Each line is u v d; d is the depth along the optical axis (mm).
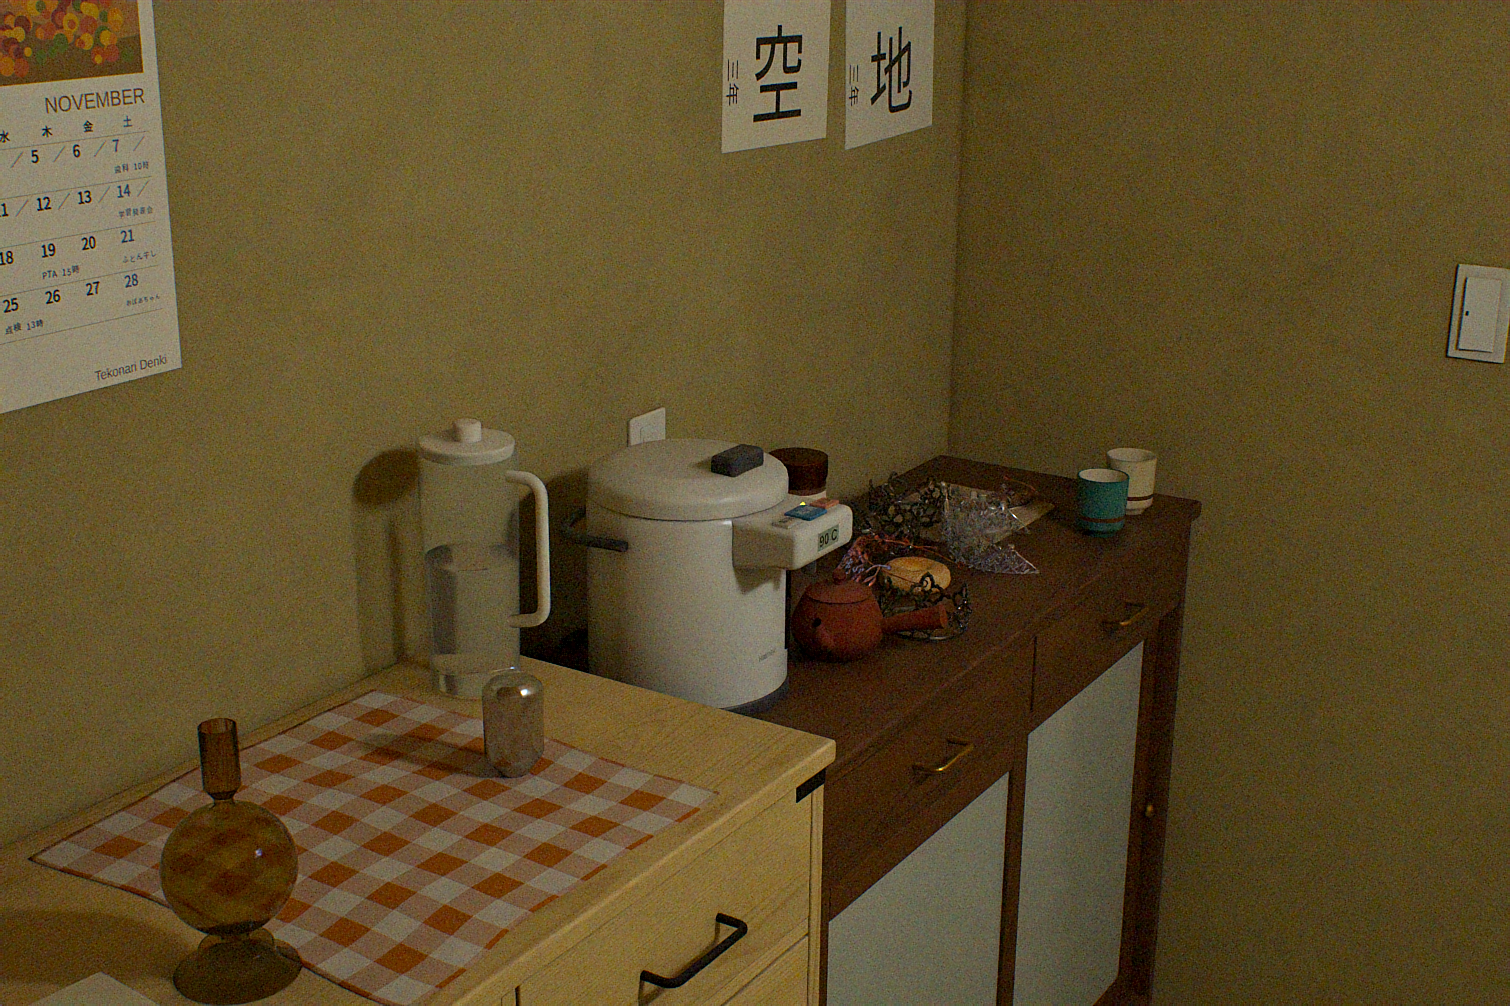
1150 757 2819
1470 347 2478
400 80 1808
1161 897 2936
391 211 1828
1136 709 2757
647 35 2120
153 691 1681
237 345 1694
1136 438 2769
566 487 2137
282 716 1822
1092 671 2488
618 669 1988
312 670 1845
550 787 1680
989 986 2395
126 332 1585
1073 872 2652
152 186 1582
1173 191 2648
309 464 1794
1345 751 2719
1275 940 2852
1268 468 2675
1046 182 2744
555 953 1451
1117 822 2772
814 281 2515
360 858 1556
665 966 1607
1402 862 2715
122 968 1398
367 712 1825
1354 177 2513
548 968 1461
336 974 1392
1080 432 2813
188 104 1603
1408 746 2668
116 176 1550
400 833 1597
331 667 1867
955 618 2268
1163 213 2663
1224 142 2593
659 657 1960
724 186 2299
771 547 1906
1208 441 2712
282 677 1813
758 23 2299
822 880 1941
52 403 1540
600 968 1523
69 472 1566
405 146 1829
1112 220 2705
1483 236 2446
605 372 2162
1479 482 2526
